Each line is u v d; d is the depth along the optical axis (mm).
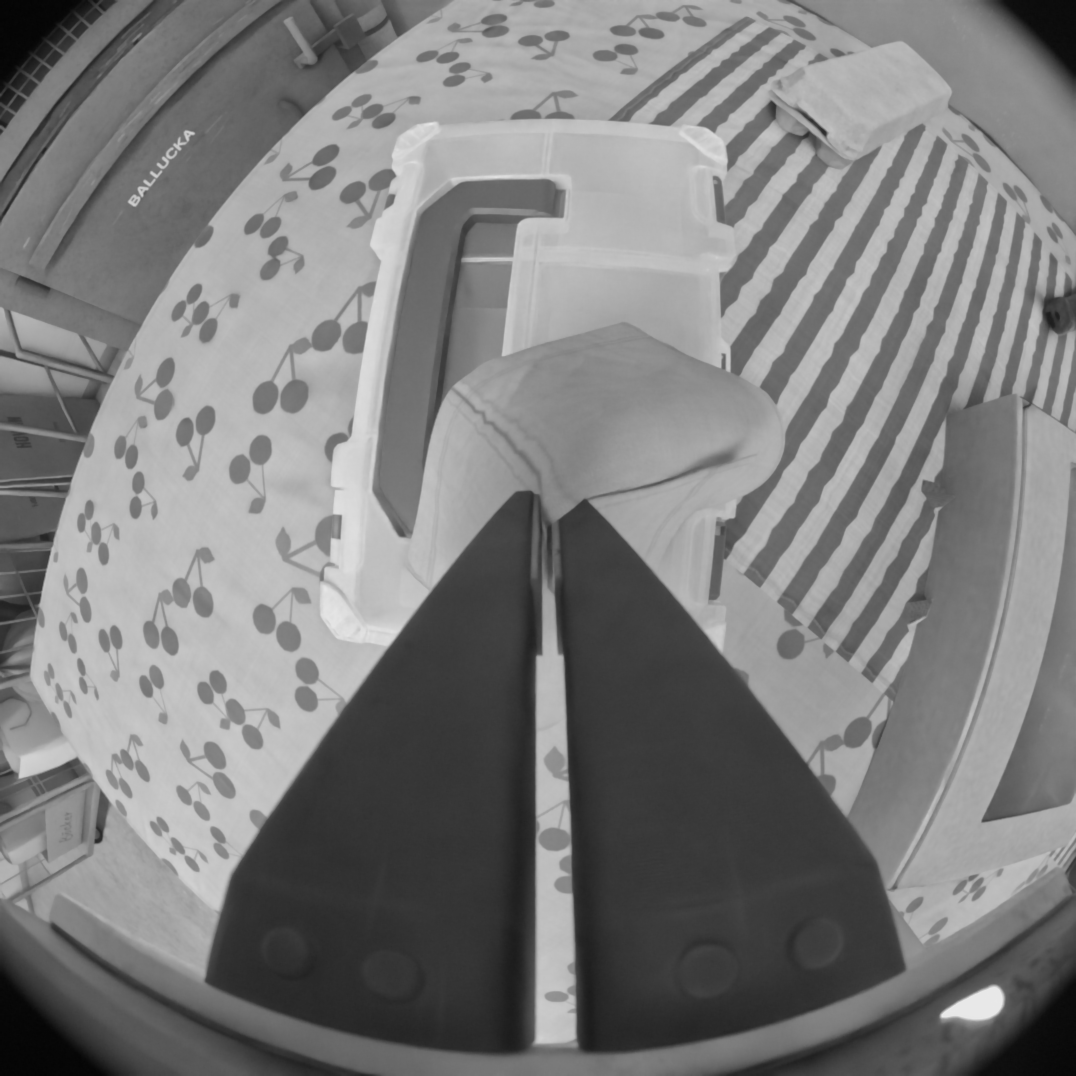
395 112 314
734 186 288
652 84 292
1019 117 191
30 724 816
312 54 515
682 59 289
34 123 215
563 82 300
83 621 350
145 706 341
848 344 283
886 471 282
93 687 351
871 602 283
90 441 347
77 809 1028
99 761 355
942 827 194
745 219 288
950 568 249
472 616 65
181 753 338
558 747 305
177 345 333
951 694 217
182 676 335
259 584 325
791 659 291
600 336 205
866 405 283
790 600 290
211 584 329
